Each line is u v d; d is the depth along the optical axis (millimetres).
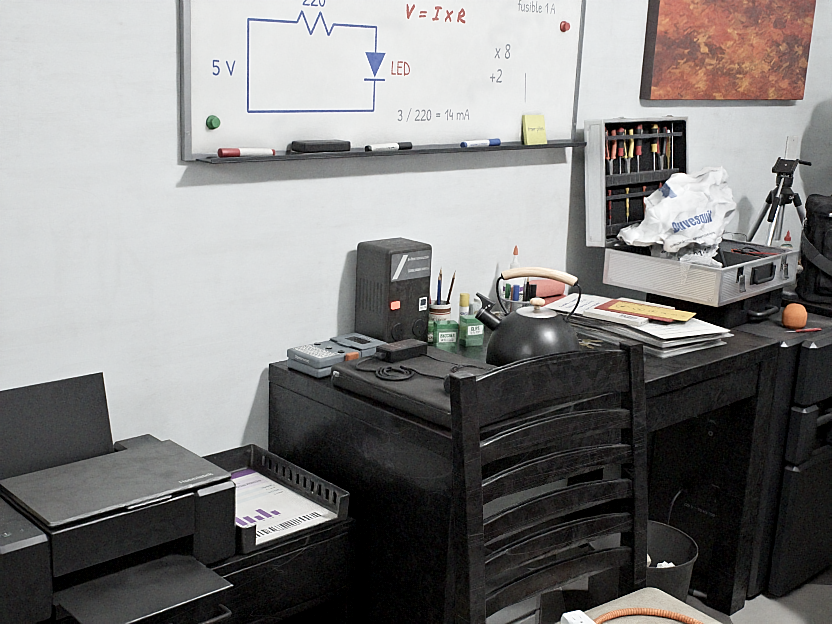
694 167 3325
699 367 2440
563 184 2899
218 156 2111
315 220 2334
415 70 2426
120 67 1948
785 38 3460
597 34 2865
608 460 1928
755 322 2911
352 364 2180
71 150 1917
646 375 2344
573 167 2913
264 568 1915
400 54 2386
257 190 2212
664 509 3057
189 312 2160
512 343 2274
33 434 1866
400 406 2030
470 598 1741
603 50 2897
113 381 2073
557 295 2872
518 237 2815
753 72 3370
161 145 2038
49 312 1953
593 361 1891
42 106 1864
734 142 3456
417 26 2403
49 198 1907
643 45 3015
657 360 2464
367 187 2417
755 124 3522
